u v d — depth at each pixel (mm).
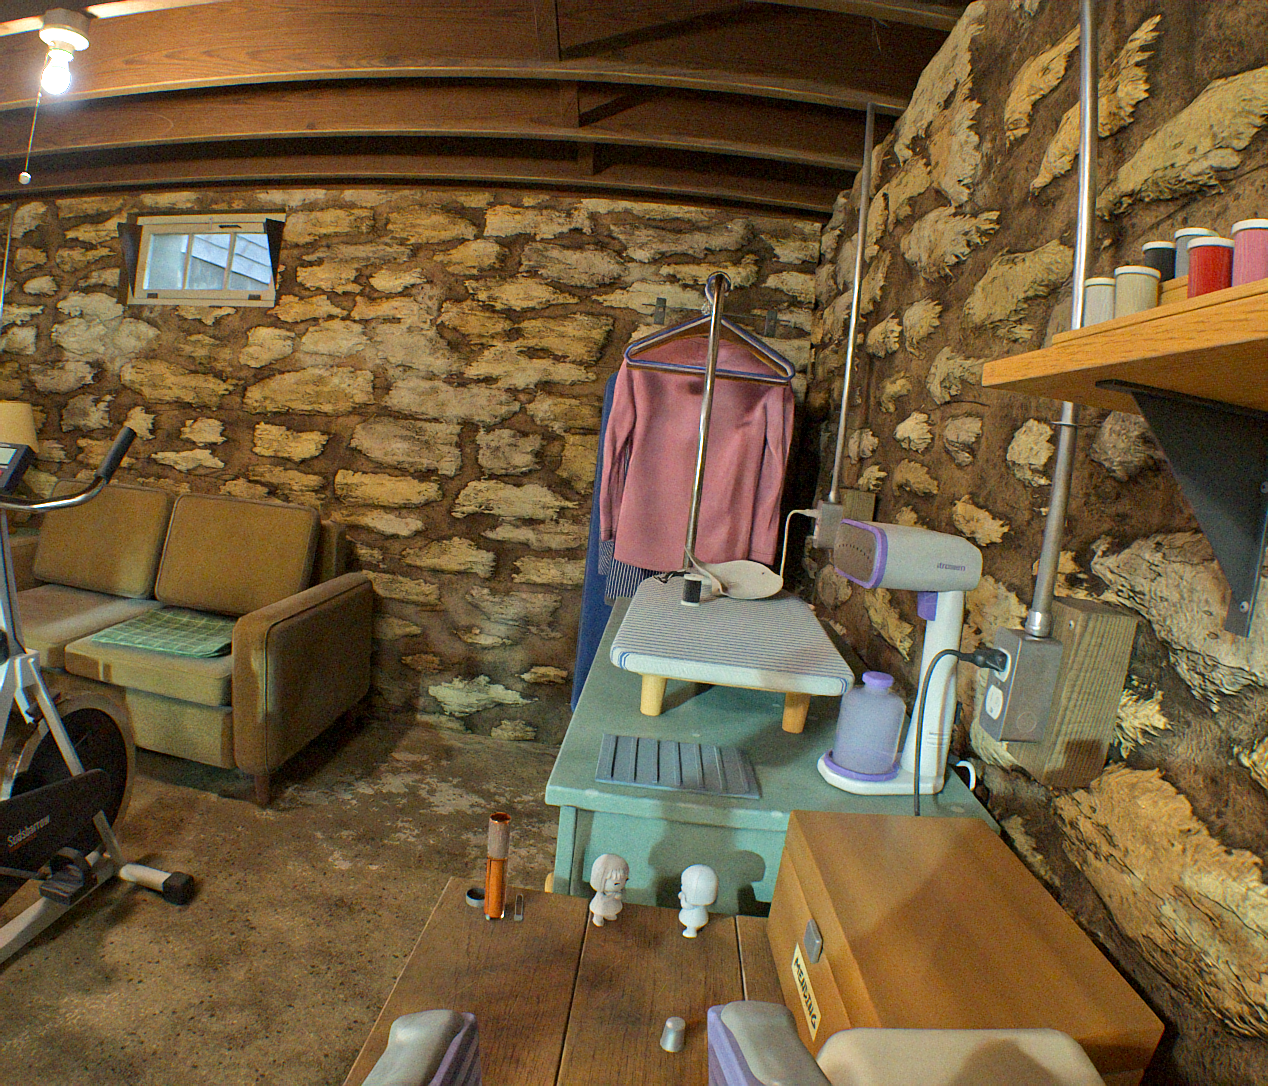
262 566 2509
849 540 808
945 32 1558
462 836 2156
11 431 2601
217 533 2549
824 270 2485
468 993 544
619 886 649
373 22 1649
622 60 1626
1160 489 633
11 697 1261
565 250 2676
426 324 2760
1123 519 697
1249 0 463
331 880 1822
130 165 2560
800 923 567
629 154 2441
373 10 1645
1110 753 666
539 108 2043
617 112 2030
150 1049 1140
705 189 2439
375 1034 482
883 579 740
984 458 1066
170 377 2838
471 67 1651
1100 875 596
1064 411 648
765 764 855
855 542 791
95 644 2086
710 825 755
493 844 635
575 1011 539
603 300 2711
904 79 1583
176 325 2823
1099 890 592
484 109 2053
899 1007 394
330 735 2724
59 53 1316
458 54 1648
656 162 2439
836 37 1582
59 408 2906
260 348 2793
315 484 2851
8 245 2763
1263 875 413
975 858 578
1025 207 968
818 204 2418
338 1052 1249
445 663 2901
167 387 2848
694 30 1604
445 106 2059
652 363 1831
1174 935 477
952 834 621
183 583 2501
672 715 991
